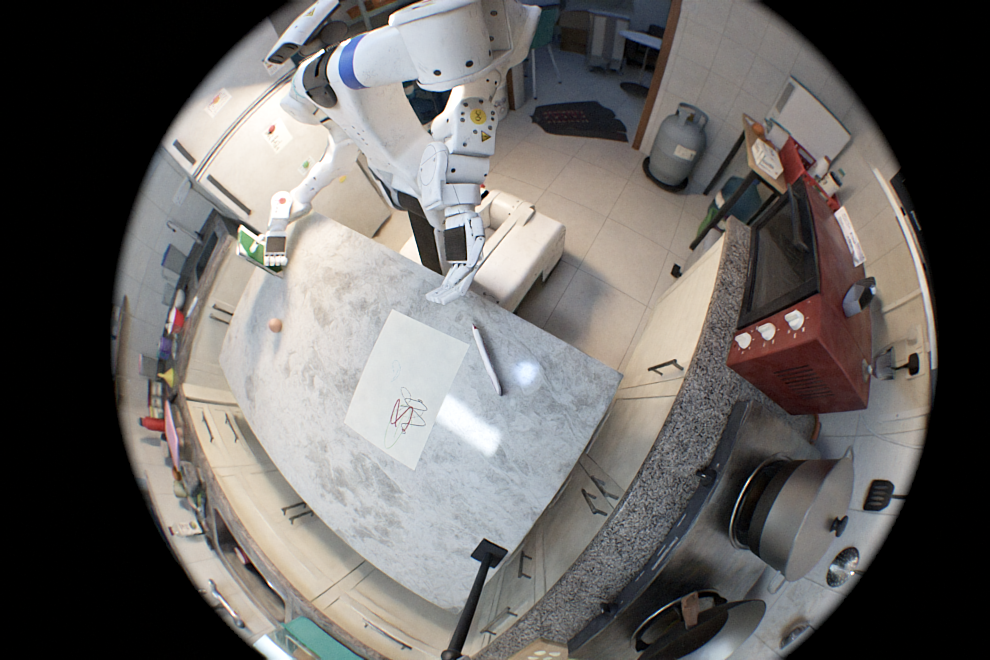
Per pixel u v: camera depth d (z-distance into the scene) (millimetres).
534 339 560
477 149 349
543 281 1255
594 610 384
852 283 241
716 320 527
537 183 1509
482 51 185
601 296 1327
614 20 1132
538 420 524
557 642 355
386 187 608
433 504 489
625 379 1113
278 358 578
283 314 609
